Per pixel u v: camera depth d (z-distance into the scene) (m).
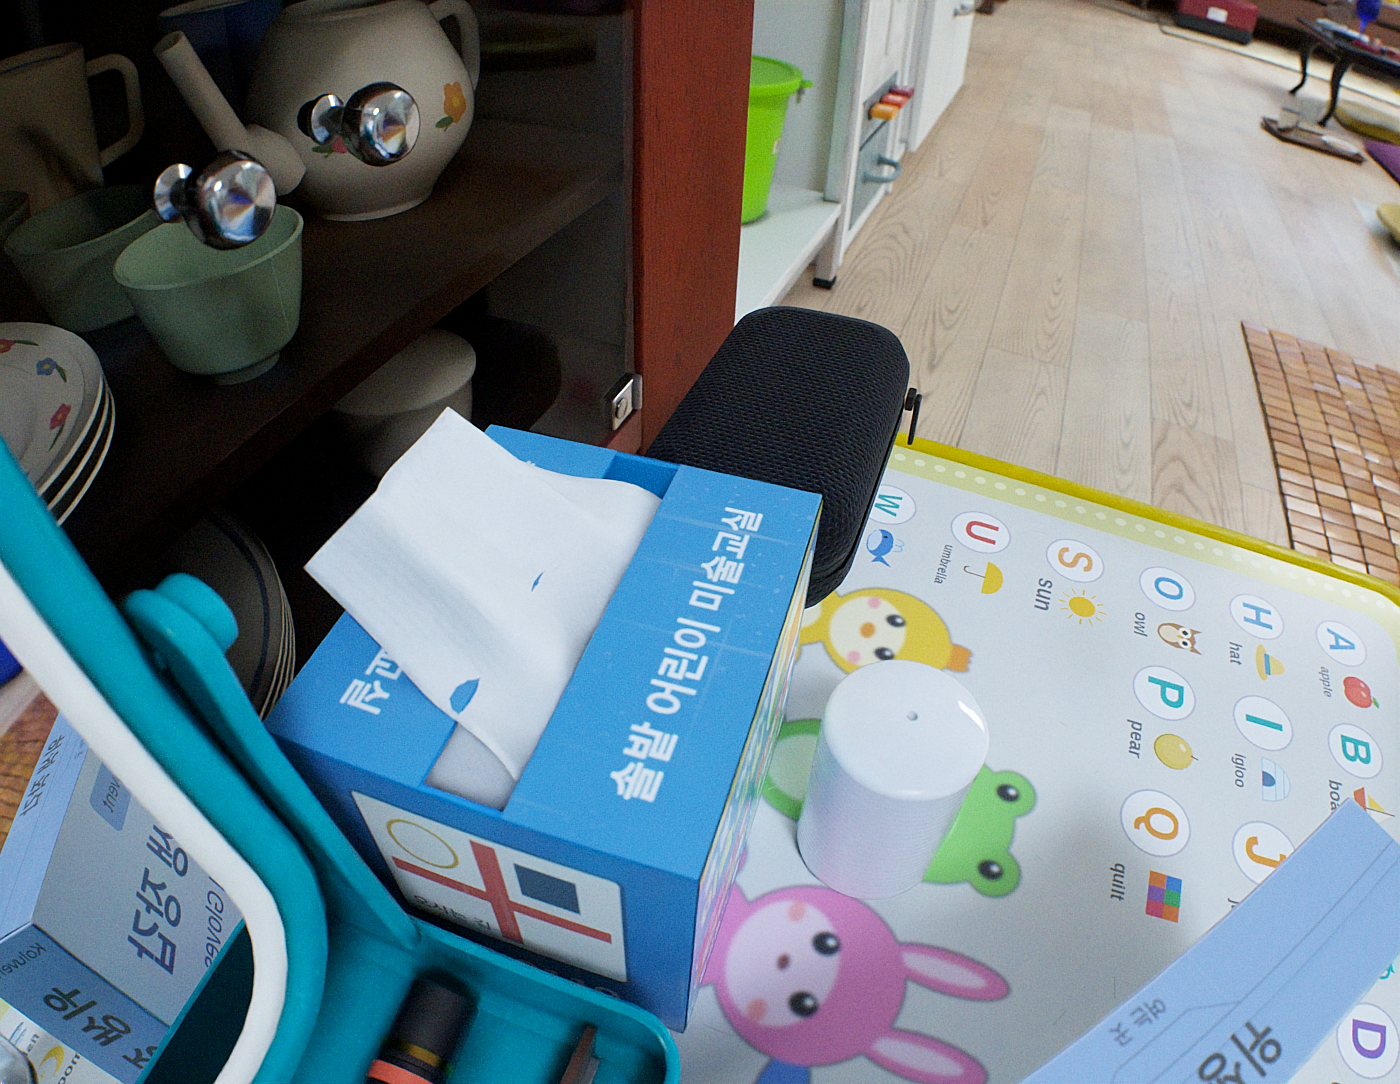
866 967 0.283
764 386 0.378
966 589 0.420
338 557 0.216
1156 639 0.397
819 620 0.404
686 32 0.426
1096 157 1.803
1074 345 1.147
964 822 0.326
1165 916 0.292
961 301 1.224
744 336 0.411
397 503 0.222
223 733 0.168
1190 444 0.987
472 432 0.250
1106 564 0.435
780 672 0.273
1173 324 1.216
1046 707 0.368
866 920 0.297
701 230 0.515
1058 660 0.387
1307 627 0.402
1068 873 0.308
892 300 1.214
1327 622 0.404
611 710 0.220
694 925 0.205
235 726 0.164
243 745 0.168
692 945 0.214
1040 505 0.469
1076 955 0.283
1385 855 0.186
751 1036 0.265
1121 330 1.189
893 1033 0.265
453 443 0.245
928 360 1.097
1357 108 2.565
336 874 0.200
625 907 0.208
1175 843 0.315
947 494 0.473
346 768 0.207
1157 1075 0.152
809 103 1.141
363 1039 0.228
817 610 0.409
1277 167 1.943
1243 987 0.165
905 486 0.477
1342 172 2.015
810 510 0.279
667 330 0.538
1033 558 0.437
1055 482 0.481
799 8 1.063
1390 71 2.210
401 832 0.222
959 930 0.293
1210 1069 0.152
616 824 0.196
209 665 0.154
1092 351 1.138
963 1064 0.256
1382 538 0.861
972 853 0.316
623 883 0.198
